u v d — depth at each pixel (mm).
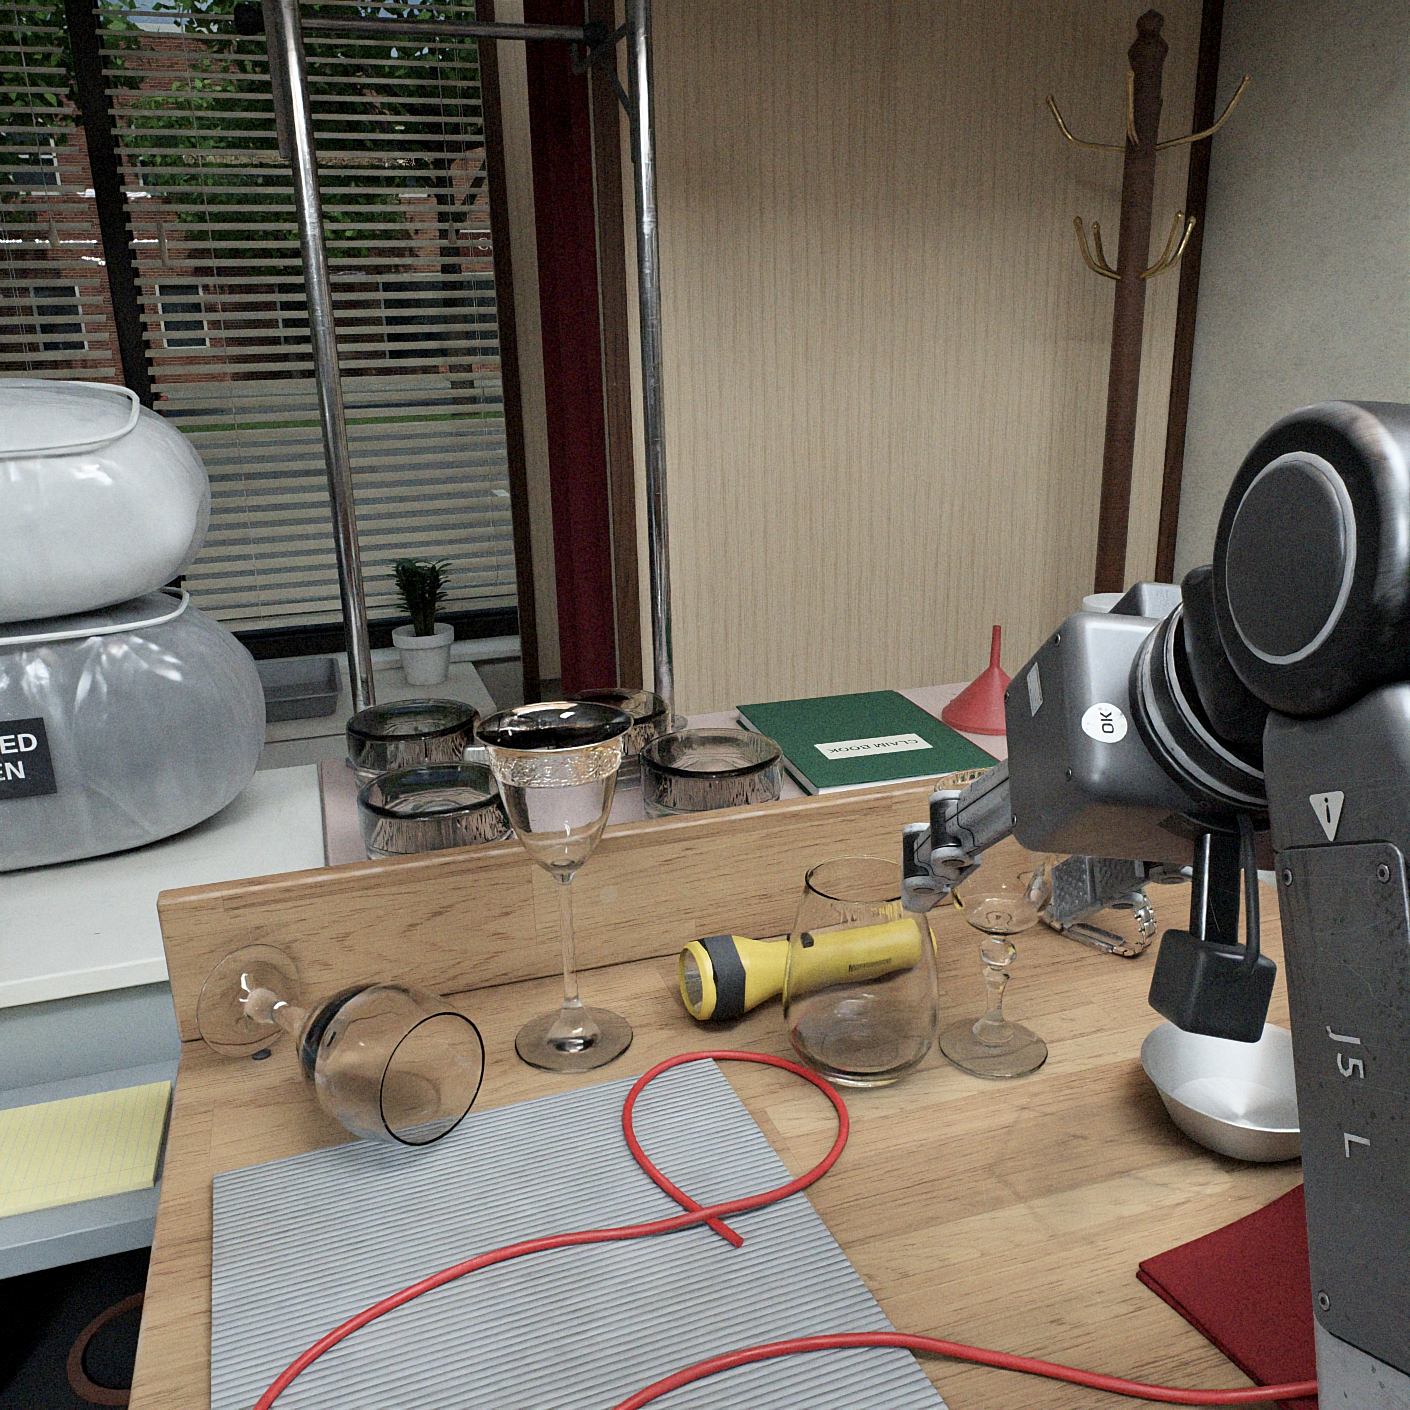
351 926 806
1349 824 259
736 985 779
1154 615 384
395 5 2464
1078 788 344
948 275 1897
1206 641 311
